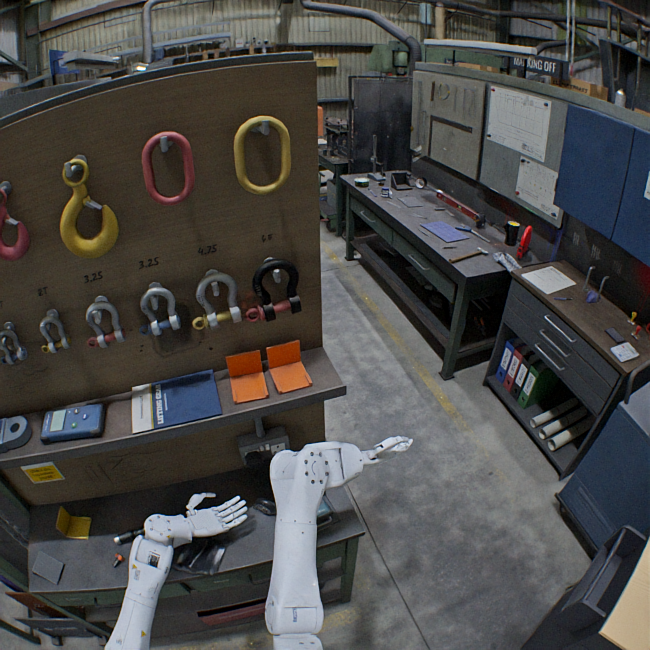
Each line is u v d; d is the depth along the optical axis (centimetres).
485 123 268.3
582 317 183.1
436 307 310.0
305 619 60.9
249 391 93.3
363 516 199.5
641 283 177.9
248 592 123.6
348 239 398.0
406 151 397.4
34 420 83.2
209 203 75.4
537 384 230.3
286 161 70.7
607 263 199.9
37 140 54.2
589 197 171.6
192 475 119.3
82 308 76.9
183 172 69.9
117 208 68.7
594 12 580.2
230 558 99.4
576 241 220.3
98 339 77.0
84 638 128.4
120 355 86.9
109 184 65.4
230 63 61.9
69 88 146.1
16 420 78.6
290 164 71.6
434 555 178.8
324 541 104.7
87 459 100.8
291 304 88.8
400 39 497.2
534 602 149.2
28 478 96.6
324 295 362.5
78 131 57.1
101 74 630.5
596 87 175.9
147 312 78.8
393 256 374.4
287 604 61.4
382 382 278.1
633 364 153.8
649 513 121.7
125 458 105.6
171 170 68.8
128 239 73.0
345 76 843.8
